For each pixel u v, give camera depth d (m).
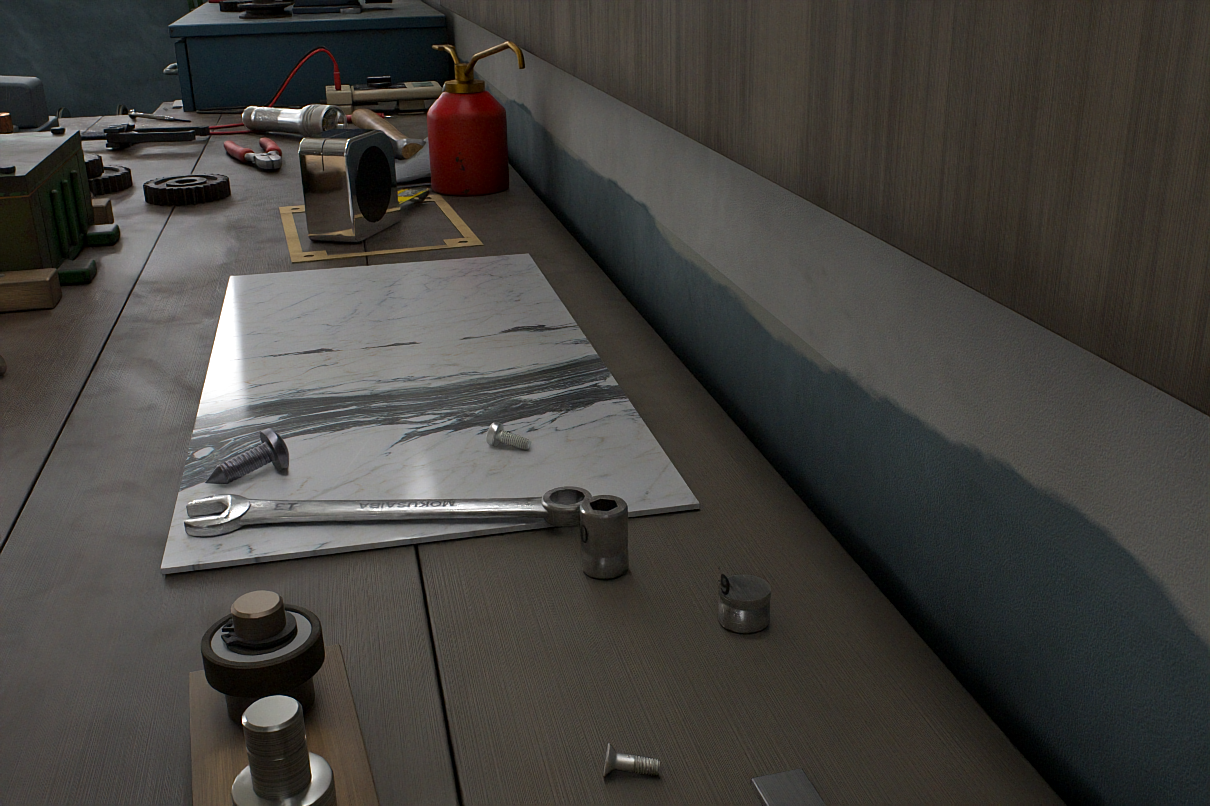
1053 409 0.347
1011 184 0.299
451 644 0.420
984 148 0.310
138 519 0.514
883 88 0.363
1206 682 0.294
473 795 0.346
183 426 0.611
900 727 0.371
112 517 0.516
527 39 0.984
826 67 0.403
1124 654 0.325
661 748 0.364
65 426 0.615
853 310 0.479
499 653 0.414
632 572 0.464
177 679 0.402
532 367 0.674
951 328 0.402
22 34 5.763
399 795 0.346
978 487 0.395
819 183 0.419
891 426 0.455
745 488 0.532
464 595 0.450
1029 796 0.340
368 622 0.434
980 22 0.306
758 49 0.464
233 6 1.986
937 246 0.340
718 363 0.664
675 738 0.368
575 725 0.375
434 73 1.821
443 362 0.685
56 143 0.931
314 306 0.793
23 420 0.623
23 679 0.404
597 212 0.936
